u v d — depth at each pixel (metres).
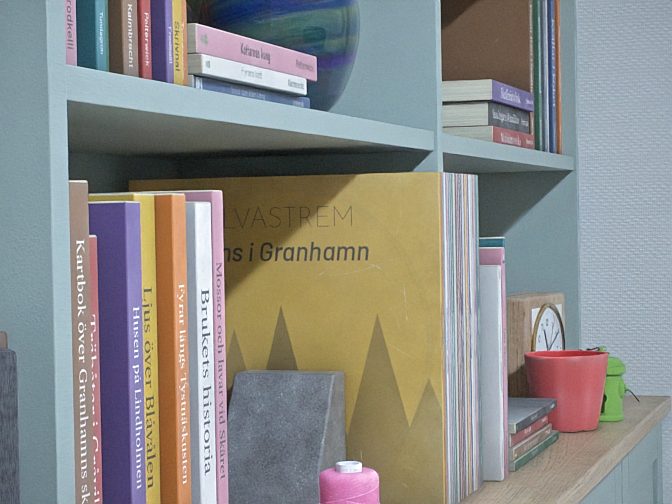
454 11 2.177
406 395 1.451
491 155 1.842
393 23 1.609
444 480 1.445
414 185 1.443
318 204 1.474
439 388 1.441
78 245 0.874
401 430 1.453
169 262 0.989
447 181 1.467
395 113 1.611
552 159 2.197
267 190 1.490
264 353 1.495
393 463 1.457
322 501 1.093
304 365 1.482
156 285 0.993
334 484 1.083
